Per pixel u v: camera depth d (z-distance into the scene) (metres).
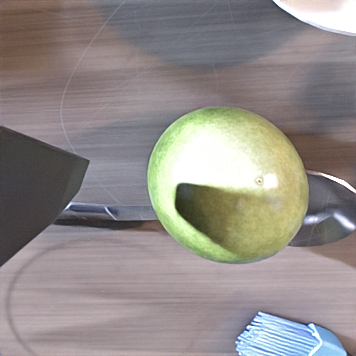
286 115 0.153
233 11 0.140
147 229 0.178
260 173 0.108
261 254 0.112
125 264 0.186
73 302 0.197
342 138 0.156
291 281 0.183
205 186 0.111
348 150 0.157
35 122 0.161
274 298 0.188
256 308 0.191
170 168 0.120
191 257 0.182
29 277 0.192
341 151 0.158
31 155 0.069
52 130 0.162
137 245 0.181
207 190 0.110
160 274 0.187
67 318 0.201
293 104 0.152
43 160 0.074
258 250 0.111
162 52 0.147
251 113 0.128
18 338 0.209
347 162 0.159
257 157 0.111
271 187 0.108
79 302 0.196
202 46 0.146
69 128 0.161
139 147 0.163
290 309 0.190
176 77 0.151
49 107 0.158
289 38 0.143
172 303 0.193
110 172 0.168
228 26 0.142
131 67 0.150
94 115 0.158
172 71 0.150
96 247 0.183
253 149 0.112
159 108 0.156
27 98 0.158
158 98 0.154
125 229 0.178
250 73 0.148
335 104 0.151
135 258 0.184
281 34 0.142
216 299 0.190
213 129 0.119
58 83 0.154
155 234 0.178
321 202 0.162
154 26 0.144
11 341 0.210
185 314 0.195
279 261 0.180
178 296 0.191
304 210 0.115
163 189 0.121
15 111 0.160
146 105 0.156
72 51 0.149
